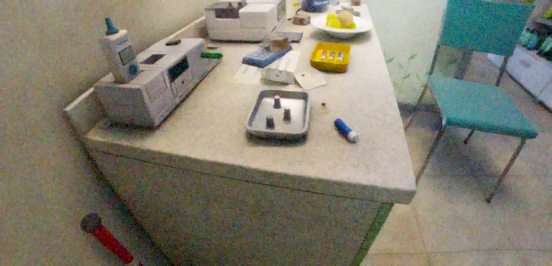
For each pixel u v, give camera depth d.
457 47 1.078
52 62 0.365
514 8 0.916
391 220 1.076
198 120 0.436
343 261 0.472
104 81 0.392
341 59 0.578
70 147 0.423
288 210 0.393
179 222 0.534
